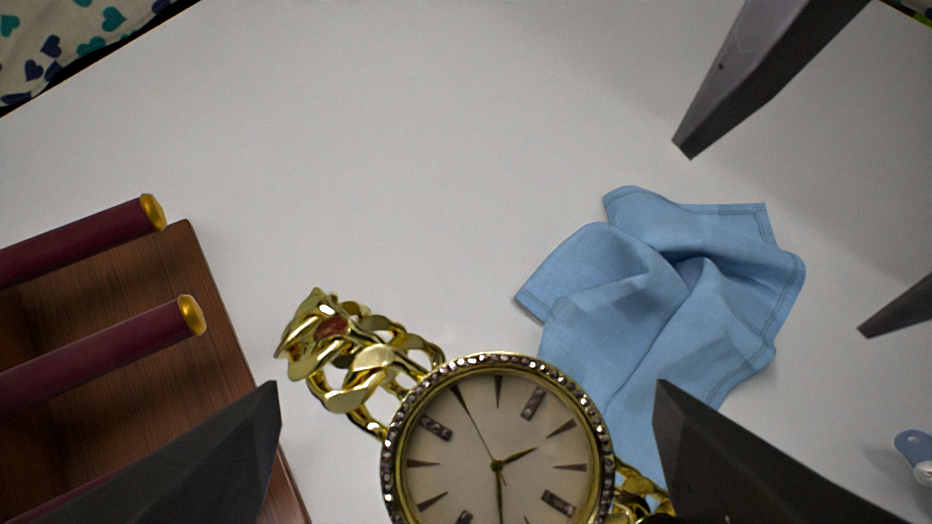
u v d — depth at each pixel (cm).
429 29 62.4
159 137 55.7
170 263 48.6
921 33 63.6
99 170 54.0
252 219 52.2
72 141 55.3
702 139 9.9
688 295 46.3
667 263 45.6
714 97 9.2
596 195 54.0
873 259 51.8
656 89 59.5
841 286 50.6
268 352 47.0
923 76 61.0
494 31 62.5
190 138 55.7
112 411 43.4
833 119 58.4
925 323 49.3
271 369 46.4
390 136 56.3
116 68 59.2
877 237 52.7
